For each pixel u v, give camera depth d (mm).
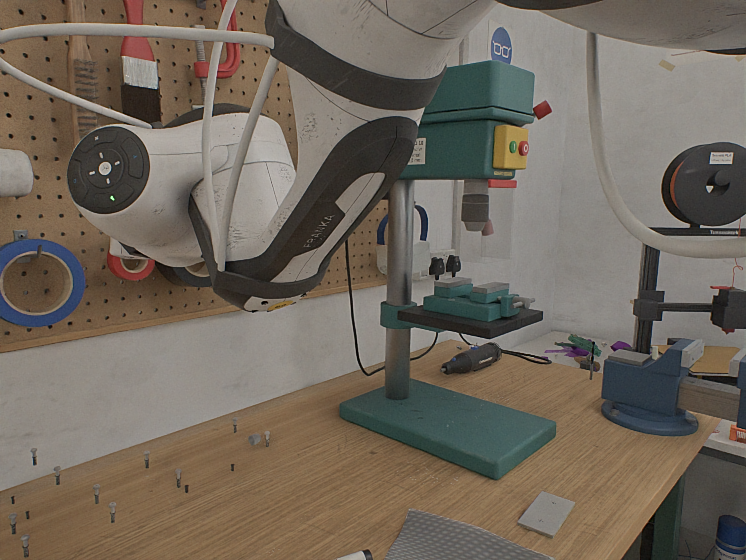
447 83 809
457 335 1593
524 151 817
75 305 744
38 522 683
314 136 330
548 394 1128
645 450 891
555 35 1813
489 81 764
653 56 1752
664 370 947
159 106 800
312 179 351
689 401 952
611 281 1911
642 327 1462
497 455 800
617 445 906
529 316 867
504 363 1327
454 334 1581
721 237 1683
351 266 1208
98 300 817
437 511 711
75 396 825
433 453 856
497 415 943
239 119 465
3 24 695
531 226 1856
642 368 983
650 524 1520
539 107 872
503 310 838
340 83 300
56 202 760
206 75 852
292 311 1117
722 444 1154
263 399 1089
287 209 382
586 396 1120
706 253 178
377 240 1222
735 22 178
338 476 794
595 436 938
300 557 620
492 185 808
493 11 1527
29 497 737
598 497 751
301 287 460
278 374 1110
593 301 1960
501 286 865
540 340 1917
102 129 429
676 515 1131
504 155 791
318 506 719
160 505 719
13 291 736
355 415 964
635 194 1829
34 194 740
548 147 1877
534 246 1890
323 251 427
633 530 699
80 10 717
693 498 1819
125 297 846
